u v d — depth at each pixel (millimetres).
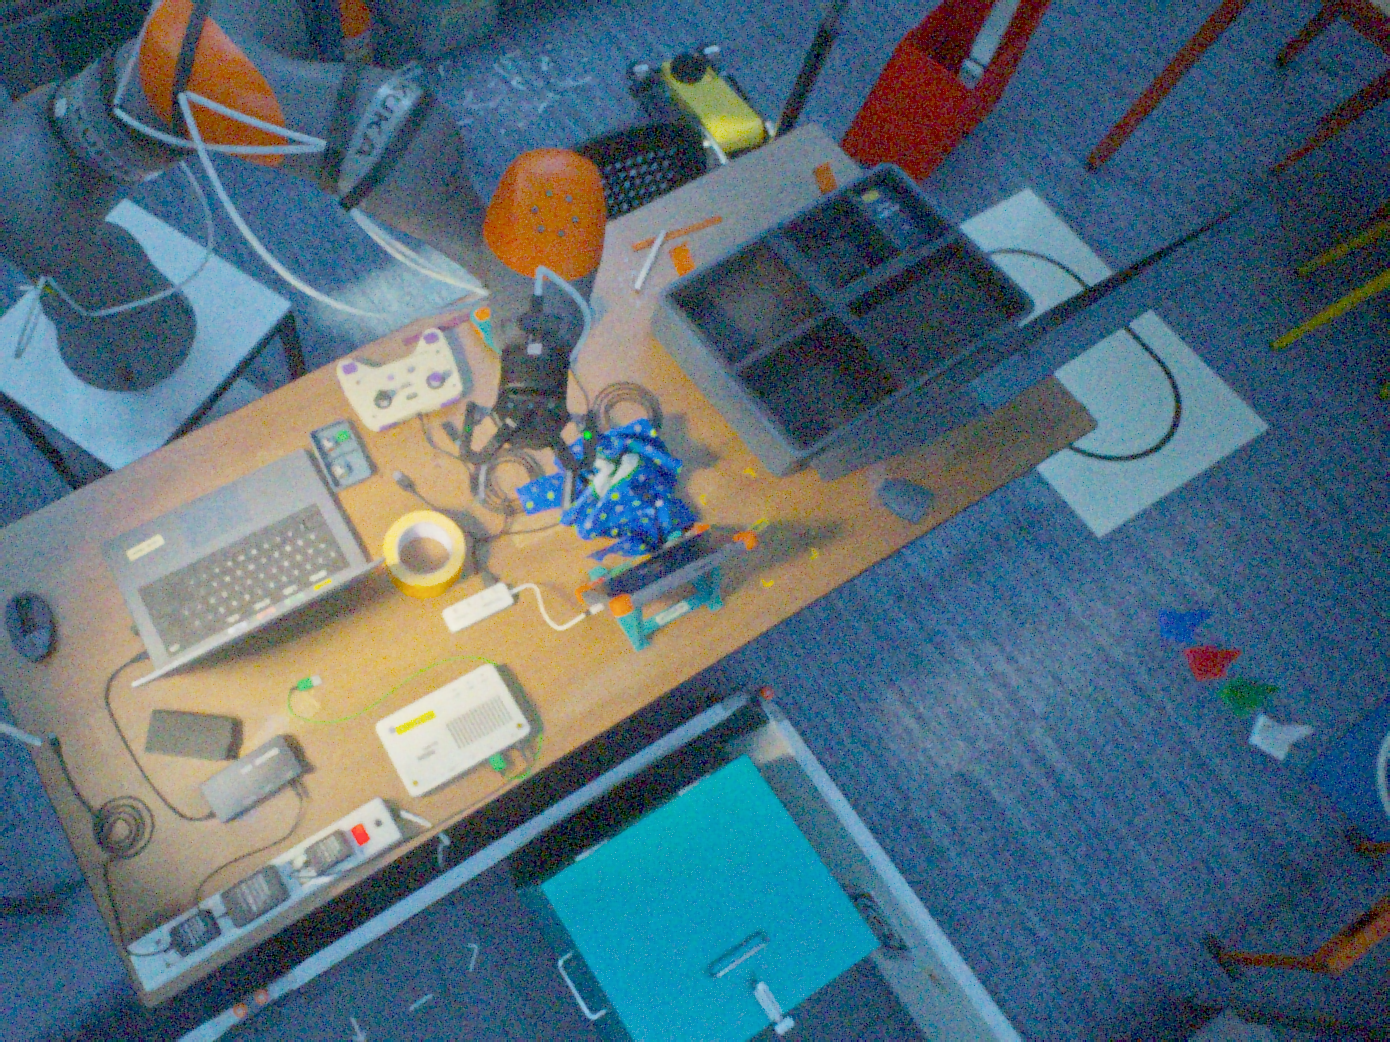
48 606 1315
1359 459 2227
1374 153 2542
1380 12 1826
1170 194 2494
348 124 935
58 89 1153
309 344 2330
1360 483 2205
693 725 1706
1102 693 2032
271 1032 1792
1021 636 2076
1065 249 2429
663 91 2511
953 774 1972
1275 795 1958
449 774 1212
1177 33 2691
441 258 2420
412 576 1283
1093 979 1836
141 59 941
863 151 2493
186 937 1111
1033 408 1432
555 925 1547
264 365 2309
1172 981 1835
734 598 1326
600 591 1258
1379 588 2116
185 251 1681
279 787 1221
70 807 1225
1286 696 2031
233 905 1118
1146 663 2055
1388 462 2224
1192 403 2274
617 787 1962
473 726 1233
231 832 1215
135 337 1506
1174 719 2013
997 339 1365
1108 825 1937
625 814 1933
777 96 2608
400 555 1347
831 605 2100
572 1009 1807
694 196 1568
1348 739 1993
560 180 940
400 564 1289
